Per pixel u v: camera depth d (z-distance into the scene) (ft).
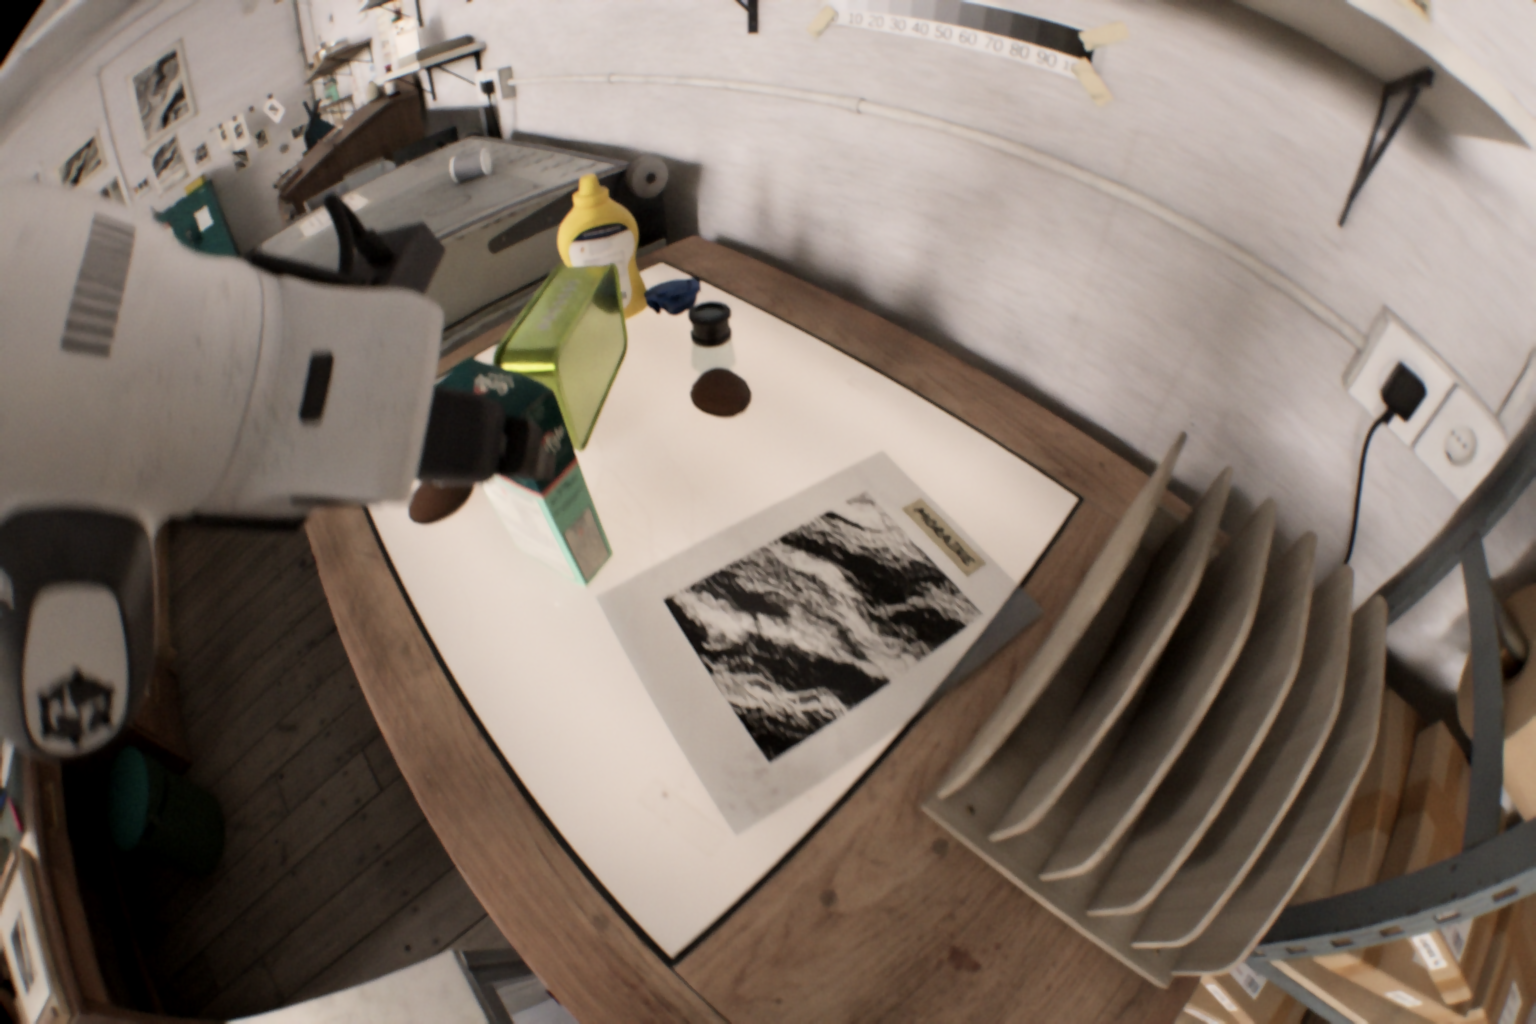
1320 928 0.656
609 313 1.776
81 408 0.165
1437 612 1.043
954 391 1.928
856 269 2.339
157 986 1.500
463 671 1.251
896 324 2.382
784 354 2.026
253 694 3.832
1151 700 1.113
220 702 3.699
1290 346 1.193
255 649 4.126
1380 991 0.567
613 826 1.060
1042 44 1.163
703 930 0.938
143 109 4.867
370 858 3.177
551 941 0.893
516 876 0.970
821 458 1.706
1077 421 2.000
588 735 1.180
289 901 2.753
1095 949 0.879
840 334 2.117
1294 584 0.958
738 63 1.951
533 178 2.324
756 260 2.501
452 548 1.474
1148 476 1.882
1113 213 1.405
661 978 0.870
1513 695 0.521
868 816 1.093
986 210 1.730
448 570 1.428
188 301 0.262
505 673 1.257
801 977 0.884
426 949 2.830
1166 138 1.117
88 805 1.864
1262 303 1.197
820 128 1.952
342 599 1.346
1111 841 0.798
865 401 1.874
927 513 1.581
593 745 1.167
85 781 1.858
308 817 3.257
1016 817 0.938
